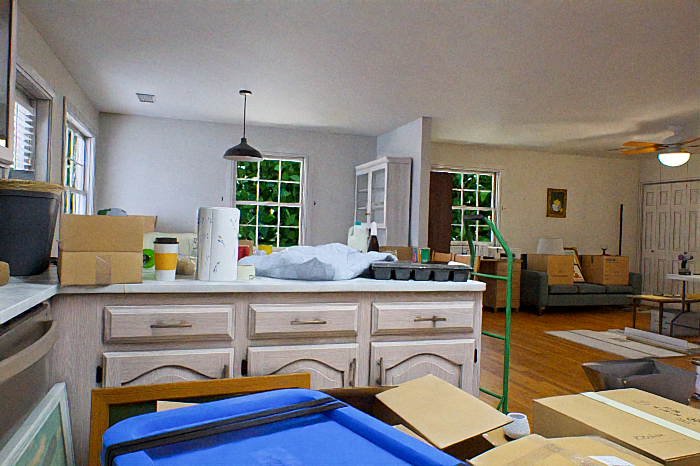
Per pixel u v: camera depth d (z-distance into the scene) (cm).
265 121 644.6
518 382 388.8
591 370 228.5
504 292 725.5
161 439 73.8
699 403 353.0
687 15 300.1
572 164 829.8
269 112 592.8
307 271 203.3
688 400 224.0
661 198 832.5
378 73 431.1
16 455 122.4
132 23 339.9
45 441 150.1
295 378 189.9
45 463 148.0
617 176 857.7
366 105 544.0
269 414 84.8
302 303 197.0
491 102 514.4
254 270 210.7
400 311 207.0
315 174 701.5
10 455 118.1
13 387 128.1
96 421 164.3
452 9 302.4
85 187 587.3
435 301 214.1
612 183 854.7
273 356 191.7
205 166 657.7
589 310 779.7
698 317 603.9
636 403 187.0
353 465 71.8
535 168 808.6
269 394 95.4
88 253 170.1
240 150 487.6
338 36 350.9
